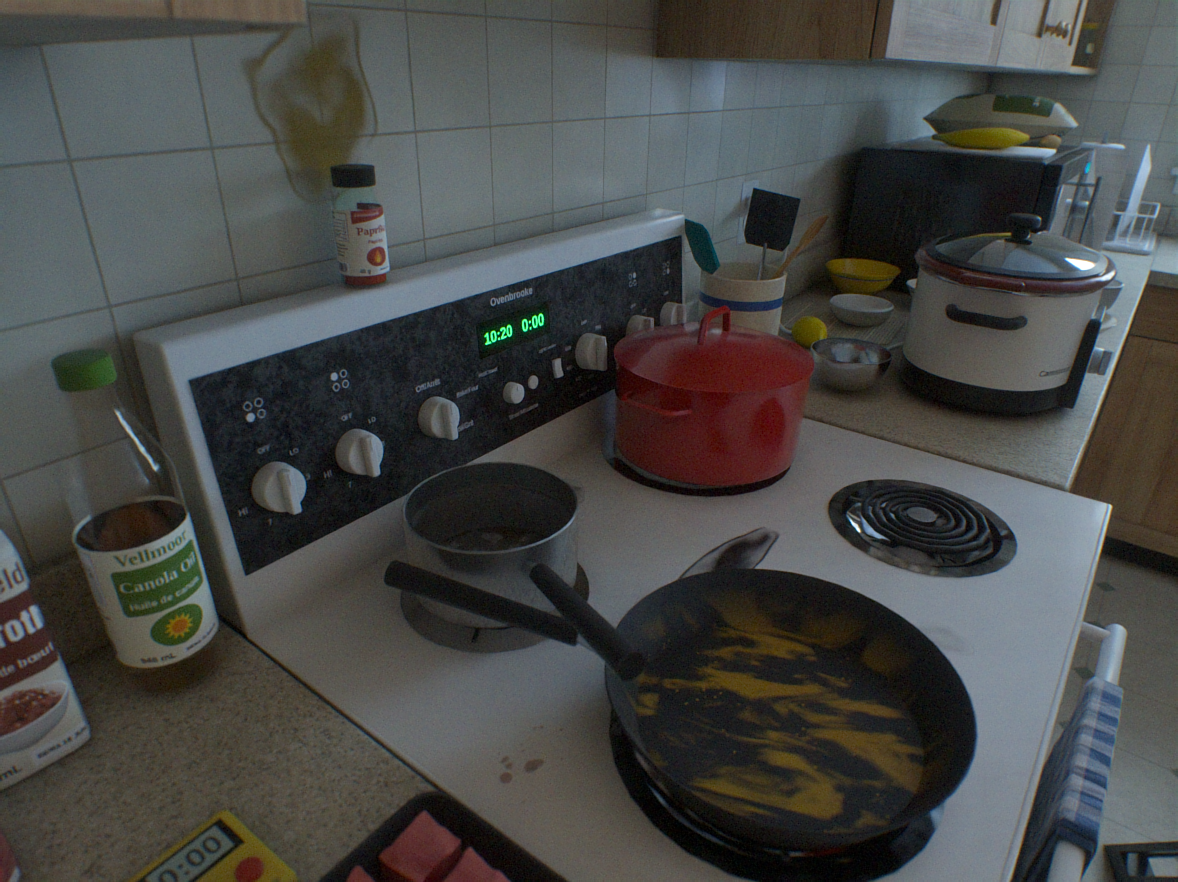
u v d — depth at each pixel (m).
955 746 0.502
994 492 0.900
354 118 0.695
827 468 0.950
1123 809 1.532
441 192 0.804
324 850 0.474
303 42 0.636
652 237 1.031
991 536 0.835
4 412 0.540
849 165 1.719
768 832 0.440
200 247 0.619
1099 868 1.416
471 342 0.801
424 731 0.569
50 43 0.454
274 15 0.307
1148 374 2.063
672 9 0.991
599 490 0.895
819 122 1.519
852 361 1.203
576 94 0.926
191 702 0.583
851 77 1.583
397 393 0.737
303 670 0.624
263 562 0.657
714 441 0.847
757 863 0.474
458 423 0.811
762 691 0.583
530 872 0.439
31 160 0.509
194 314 0.632
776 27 0.919
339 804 0.505
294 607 0.695
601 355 0.943
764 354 0.870
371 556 0.756
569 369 0.944
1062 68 1.815
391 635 0.664
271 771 0.528
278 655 0.639
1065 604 0.711
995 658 0.644
